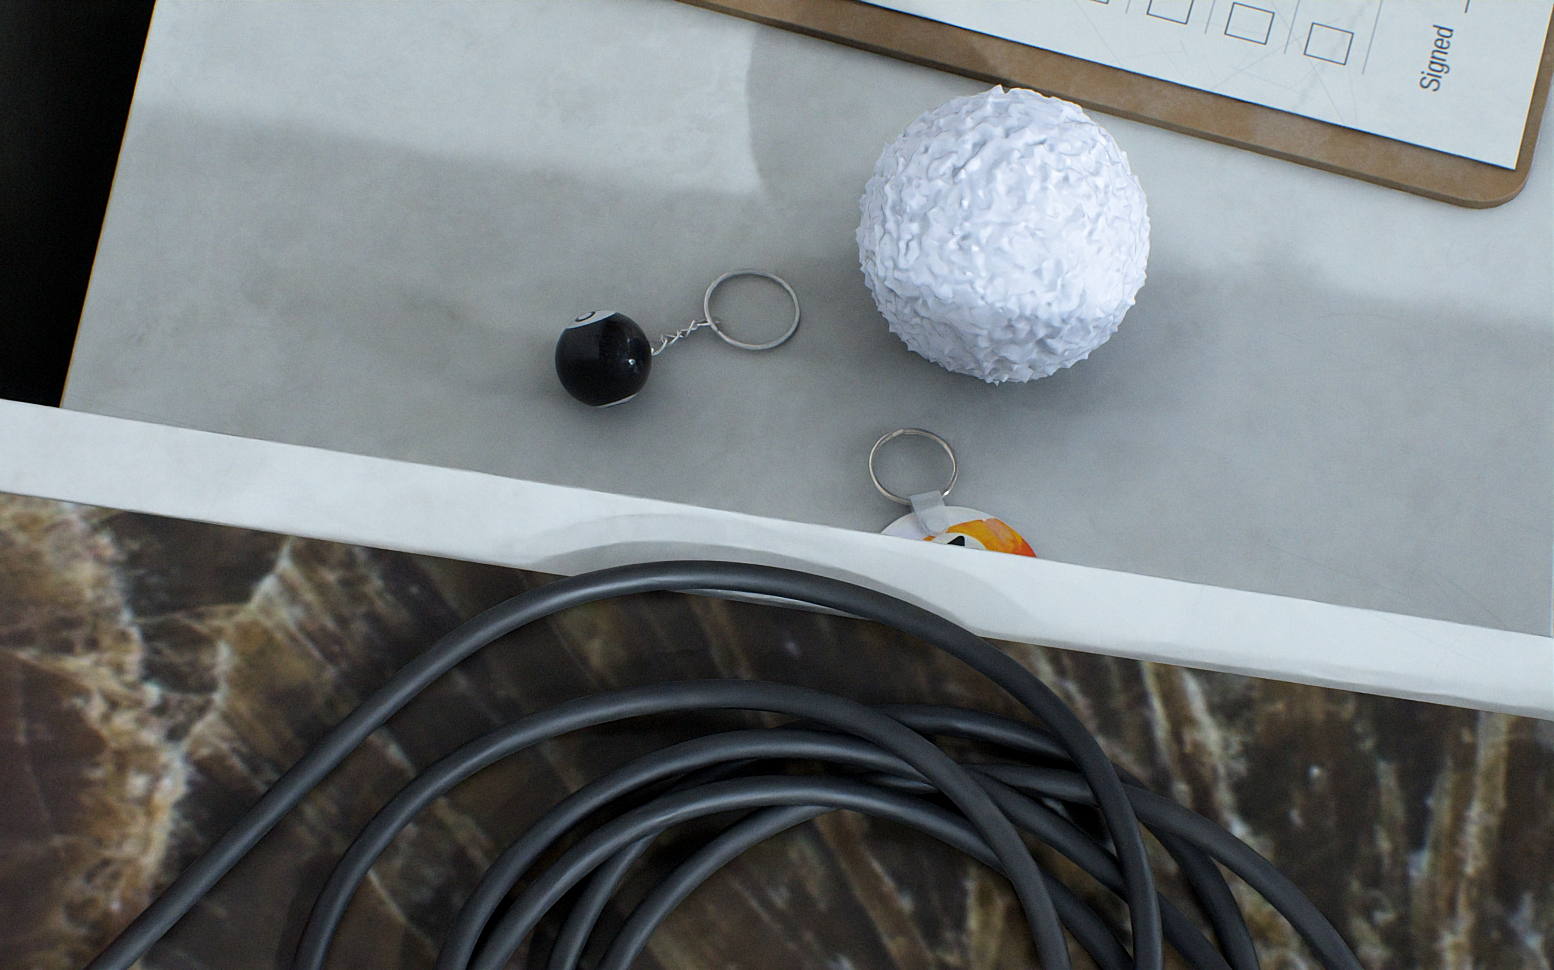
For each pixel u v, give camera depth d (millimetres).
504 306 922
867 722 690
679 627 711
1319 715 711
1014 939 687
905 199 883
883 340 924
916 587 721
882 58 961
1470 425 922
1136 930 677
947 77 960
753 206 939
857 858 692
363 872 682
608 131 947
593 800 687
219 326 915
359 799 692
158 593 708
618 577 710
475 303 922
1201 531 905
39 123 1126
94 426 724
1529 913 695
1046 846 695
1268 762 706
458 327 918
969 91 958
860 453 909
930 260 880
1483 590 902
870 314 927
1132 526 904
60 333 1197
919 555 724
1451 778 706
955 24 963
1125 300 893
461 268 926
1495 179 951
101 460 721
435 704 701
